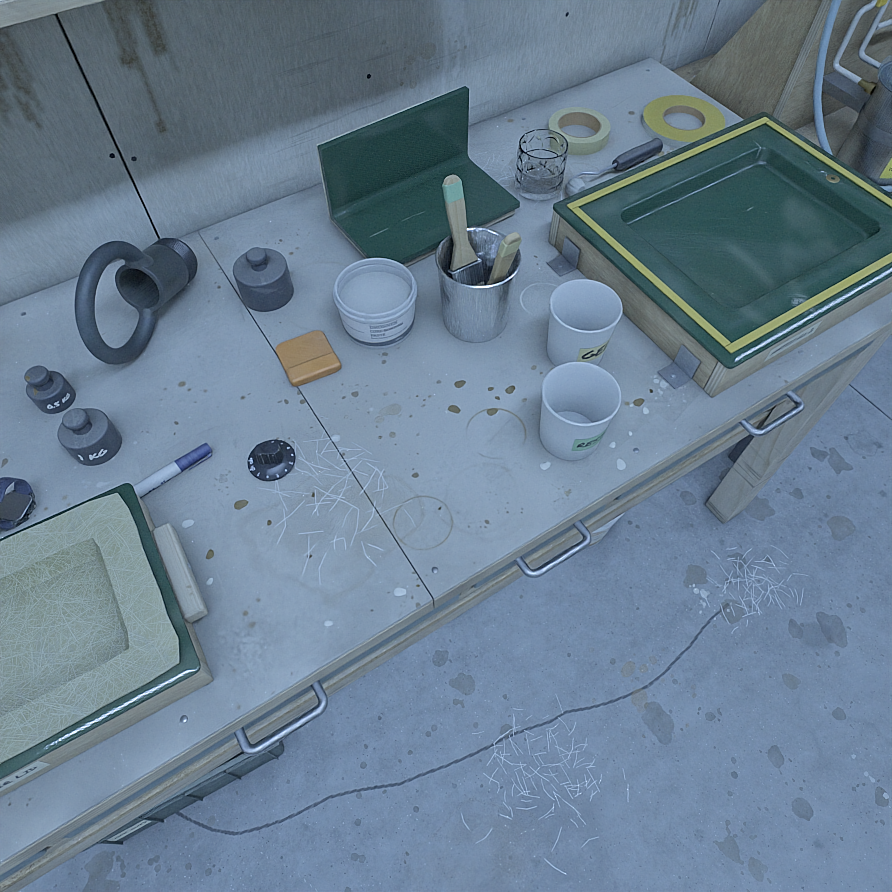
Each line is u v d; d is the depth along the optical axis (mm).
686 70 1442
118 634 706
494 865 1349
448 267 950
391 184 1098
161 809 1319
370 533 811
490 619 1617
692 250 1005
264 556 796
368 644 757
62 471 860
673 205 1060
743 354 864
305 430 891
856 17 1124
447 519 821
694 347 898
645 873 1340
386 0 1000
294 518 822
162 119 951
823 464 1842
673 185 1046
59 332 986
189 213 1079
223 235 1096
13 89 828
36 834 645
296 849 1365
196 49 908
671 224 1037
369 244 1039
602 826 1384
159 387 931
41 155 900
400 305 909
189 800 1370
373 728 1487
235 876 1341
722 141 1102
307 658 732
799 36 1172
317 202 1139
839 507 1772
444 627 1607
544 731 1482
